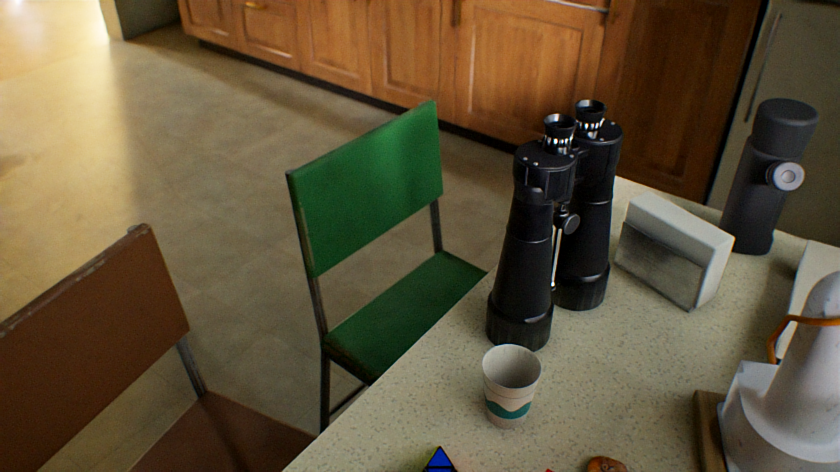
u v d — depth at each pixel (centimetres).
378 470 84.3
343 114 324.3
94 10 444.0
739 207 113.8
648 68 230.4
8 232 249.6
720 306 107.8
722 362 98.4
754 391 82.2
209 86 350.0
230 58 379.3
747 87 212.8
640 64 231.4
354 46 308.4
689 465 84.7
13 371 91.0
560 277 104.4
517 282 93.5
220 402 125.8
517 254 91.5
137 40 401.4
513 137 278.2
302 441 118.9
